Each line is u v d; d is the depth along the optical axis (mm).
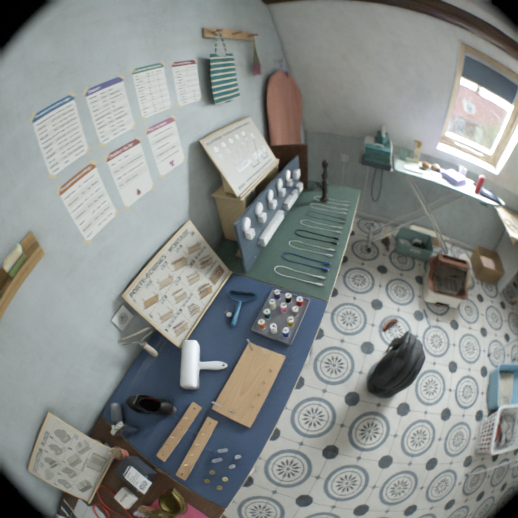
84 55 269
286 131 1520
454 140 1419
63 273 494
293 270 1097
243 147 1068
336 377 1400
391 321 1624
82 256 556
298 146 1371
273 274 1095
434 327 1510
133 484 380
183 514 357
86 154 467
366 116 1621
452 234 2047
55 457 275
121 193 645
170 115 710
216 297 1032
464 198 1700
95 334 639
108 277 673
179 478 479
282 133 1511
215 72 746
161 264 850
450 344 1369
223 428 635
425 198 1976
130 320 804
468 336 1362
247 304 993
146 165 705
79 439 412
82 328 581
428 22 490
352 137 1934
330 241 1213
